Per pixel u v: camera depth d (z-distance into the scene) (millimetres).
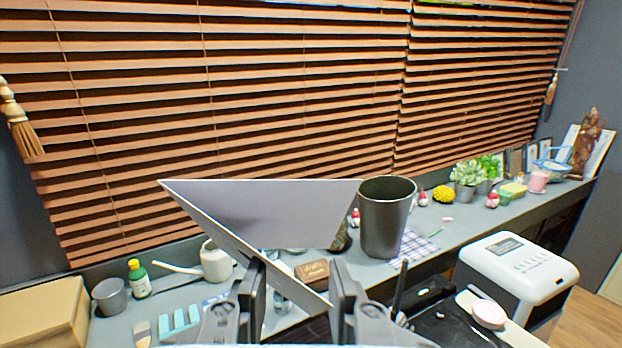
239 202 174
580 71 1876
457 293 737
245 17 912
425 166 1611
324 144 1235
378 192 1271
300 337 566
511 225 1501
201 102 933
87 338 891
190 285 1084
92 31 735
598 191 1898
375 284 1080
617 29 1697
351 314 113
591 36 1797
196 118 942
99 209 896
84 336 873
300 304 220
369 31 1128
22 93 728
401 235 1170
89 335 901
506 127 1900
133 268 979
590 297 1932
